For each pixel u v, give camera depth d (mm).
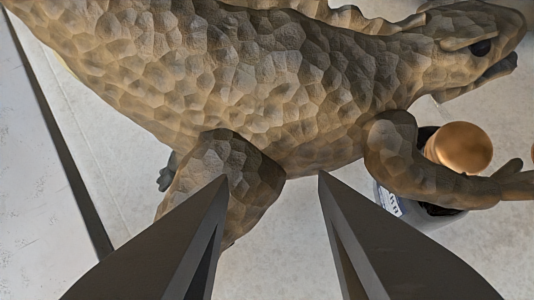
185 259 93
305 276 337
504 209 345
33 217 456
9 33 536
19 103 502
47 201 461
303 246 344
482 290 75
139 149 380
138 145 382
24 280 434
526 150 360
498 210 345
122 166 376
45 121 494
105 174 375
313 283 335
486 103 376
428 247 89
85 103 399
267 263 342
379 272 82
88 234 447
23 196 464
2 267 440
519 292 324
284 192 360
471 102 377
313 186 360
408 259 85
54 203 459
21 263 440
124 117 392
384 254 88
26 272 437
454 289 76
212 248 119
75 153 384
